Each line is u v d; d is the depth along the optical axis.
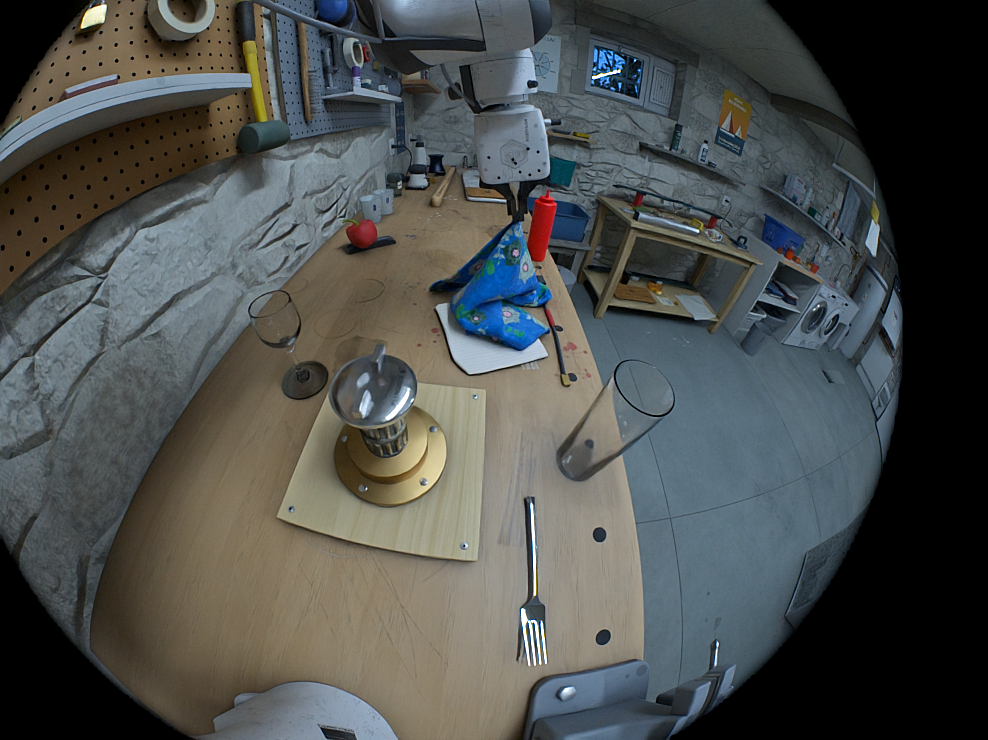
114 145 0.161
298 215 0.646
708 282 2.023
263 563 0.213
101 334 0.212
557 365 0.429
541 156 0.316
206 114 0.281
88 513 0.150
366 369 0.227
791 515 0.558
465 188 1.180
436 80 1.468
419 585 0.212
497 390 0.397
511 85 0.243
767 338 1.367
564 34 1.087
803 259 1.402
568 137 1.489
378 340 0.477
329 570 0.218
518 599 0.195
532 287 0.485
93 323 0.199
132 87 0.111
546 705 0.096
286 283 0.628
